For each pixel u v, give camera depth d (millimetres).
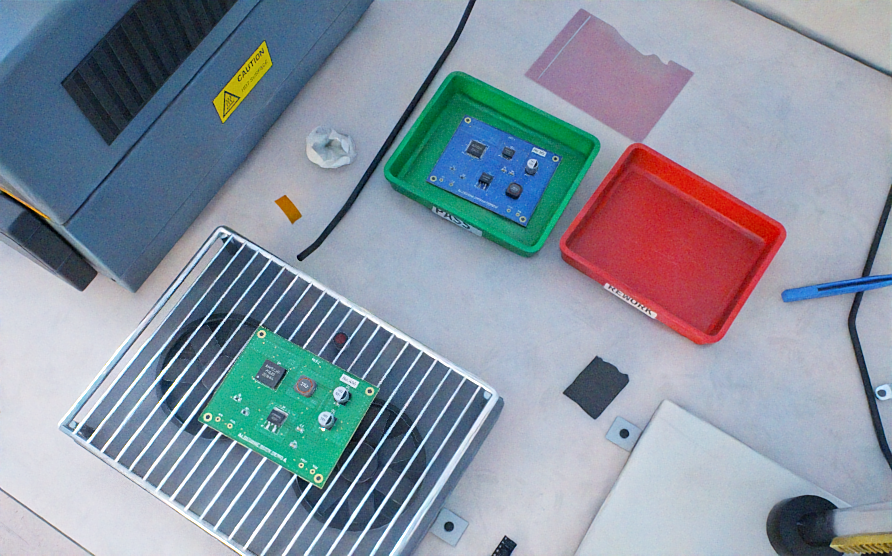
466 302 614
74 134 447
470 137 654
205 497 512
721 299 611
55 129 432
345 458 514
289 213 639
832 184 646
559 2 704
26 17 389
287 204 641
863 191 644
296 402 495
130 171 512
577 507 564
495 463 574
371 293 616
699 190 624
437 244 630
